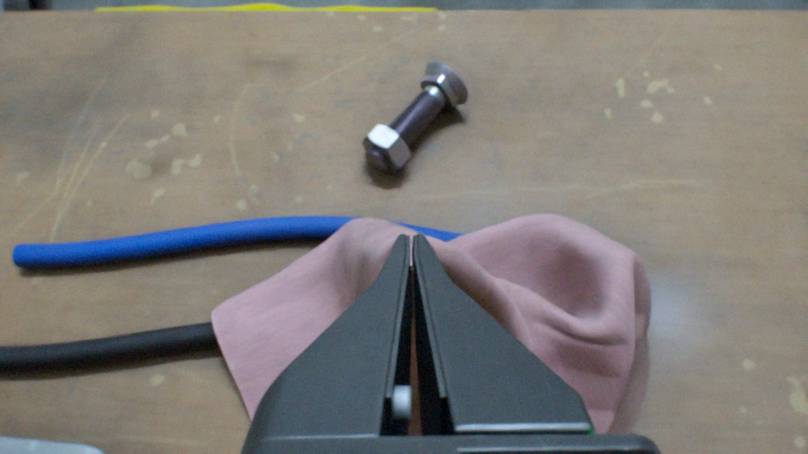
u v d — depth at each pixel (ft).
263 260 0.980
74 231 1.033
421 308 0.441
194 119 1.131
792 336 0.860
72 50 1.242
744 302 0.889
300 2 5.616
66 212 1.053
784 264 0.911
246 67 1.184
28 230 1.041
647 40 1.139
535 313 0.776
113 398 0.891
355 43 1.193
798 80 1.070
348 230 0.822
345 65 1.168
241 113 1.130
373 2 5.546
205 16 1.259
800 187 0.970
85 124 1.145
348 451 0.291
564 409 0.317
